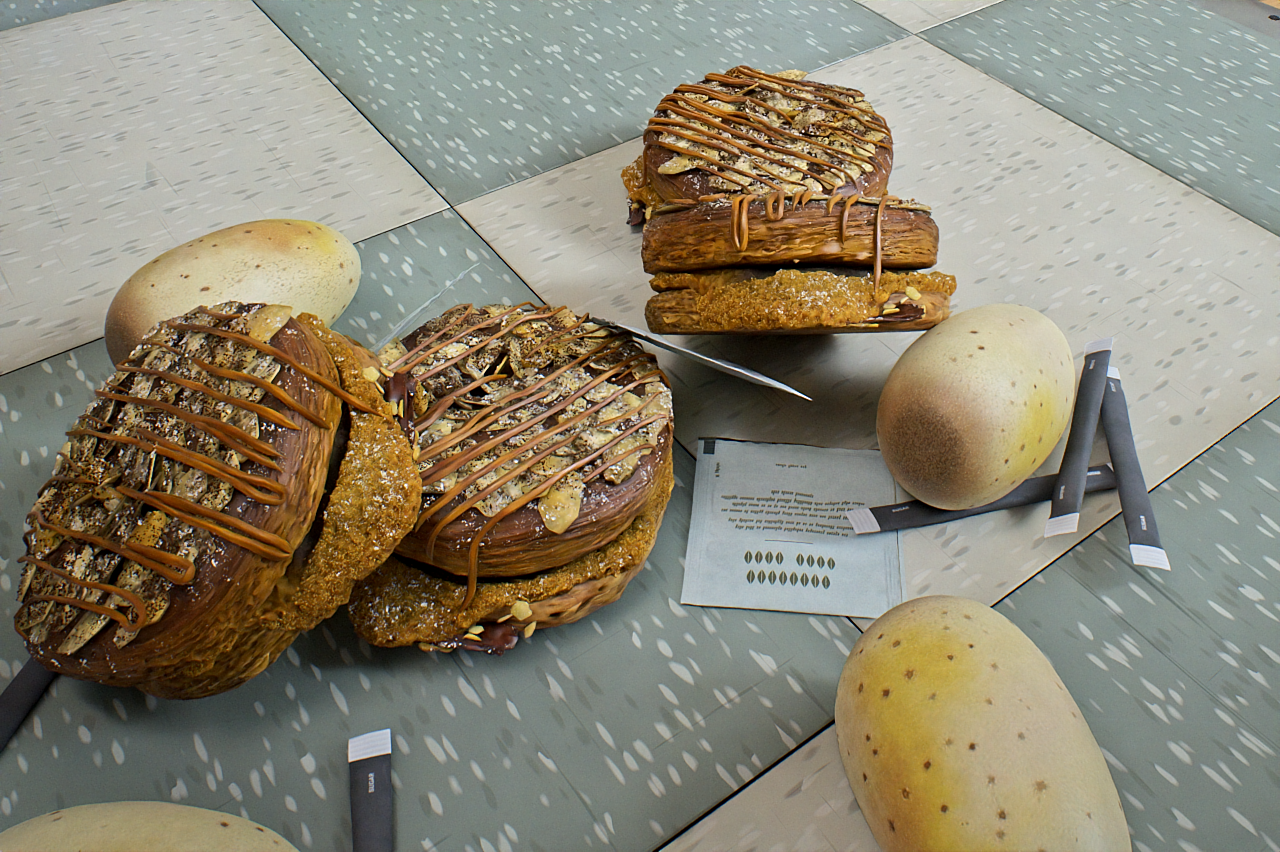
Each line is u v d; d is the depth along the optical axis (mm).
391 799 368
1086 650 419
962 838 317
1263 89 732
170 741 385
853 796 375
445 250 589
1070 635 423
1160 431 503
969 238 606
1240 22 802
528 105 698
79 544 384
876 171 575
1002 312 464
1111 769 384
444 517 391
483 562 393
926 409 428
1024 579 442
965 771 324
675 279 469
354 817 362
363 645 414
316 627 419
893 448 437
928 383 431
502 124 681
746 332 475
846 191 565
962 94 719
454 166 647
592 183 637
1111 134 687
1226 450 495
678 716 395
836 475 477
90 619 360
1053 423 445
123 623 349
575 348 461
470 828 365
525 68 733
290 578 368
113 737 385
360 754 379
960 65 748
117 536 369
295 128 673
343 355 410
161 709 393
